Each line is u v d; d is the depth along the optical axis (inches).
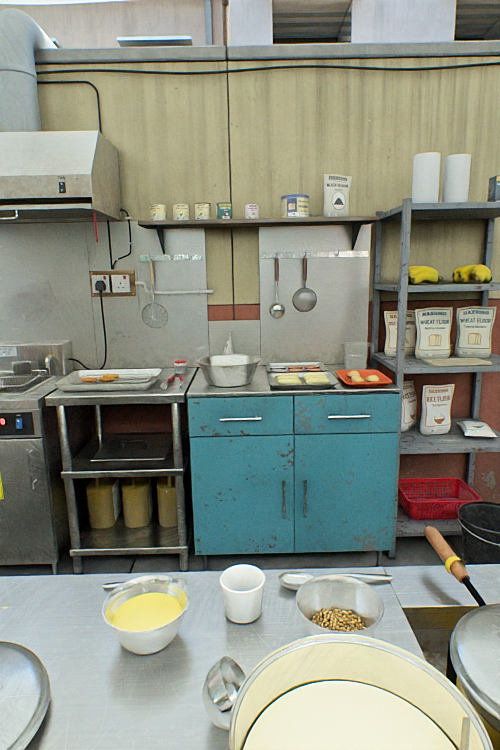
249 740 15.98
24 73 79.76
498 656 21.74
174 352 98.06
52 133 78.04
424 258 94.89
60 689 22.85
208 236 93.56
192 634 26.15
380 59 87.42
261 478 80.35
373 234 93.83
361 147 90.50
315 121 89.47
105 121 89.07
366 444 79.30
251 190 91.88
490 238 92.86
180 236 93.31
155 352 98.02
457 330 91.19
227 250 94.15
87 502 90.80
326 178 86.94
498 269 95.50
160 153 90.32
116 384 78.94
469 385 100.41
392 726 16.38
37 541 80.58
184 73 86.30
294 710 17.05
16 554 81.04
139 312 96.29
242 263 94.70
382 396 77.62
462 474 104.57
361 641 17.84
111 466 82.71
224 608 27.51
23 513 79.49
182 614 24.62
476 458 103.83
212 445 79.04
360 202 92.56
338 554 90.96
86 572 87.07
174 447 80.30
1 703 20.49
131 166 90.75
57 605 28.69
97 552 83.83
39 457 77.48
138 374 88.55
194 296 95.75
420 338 89.11
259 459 79.64
